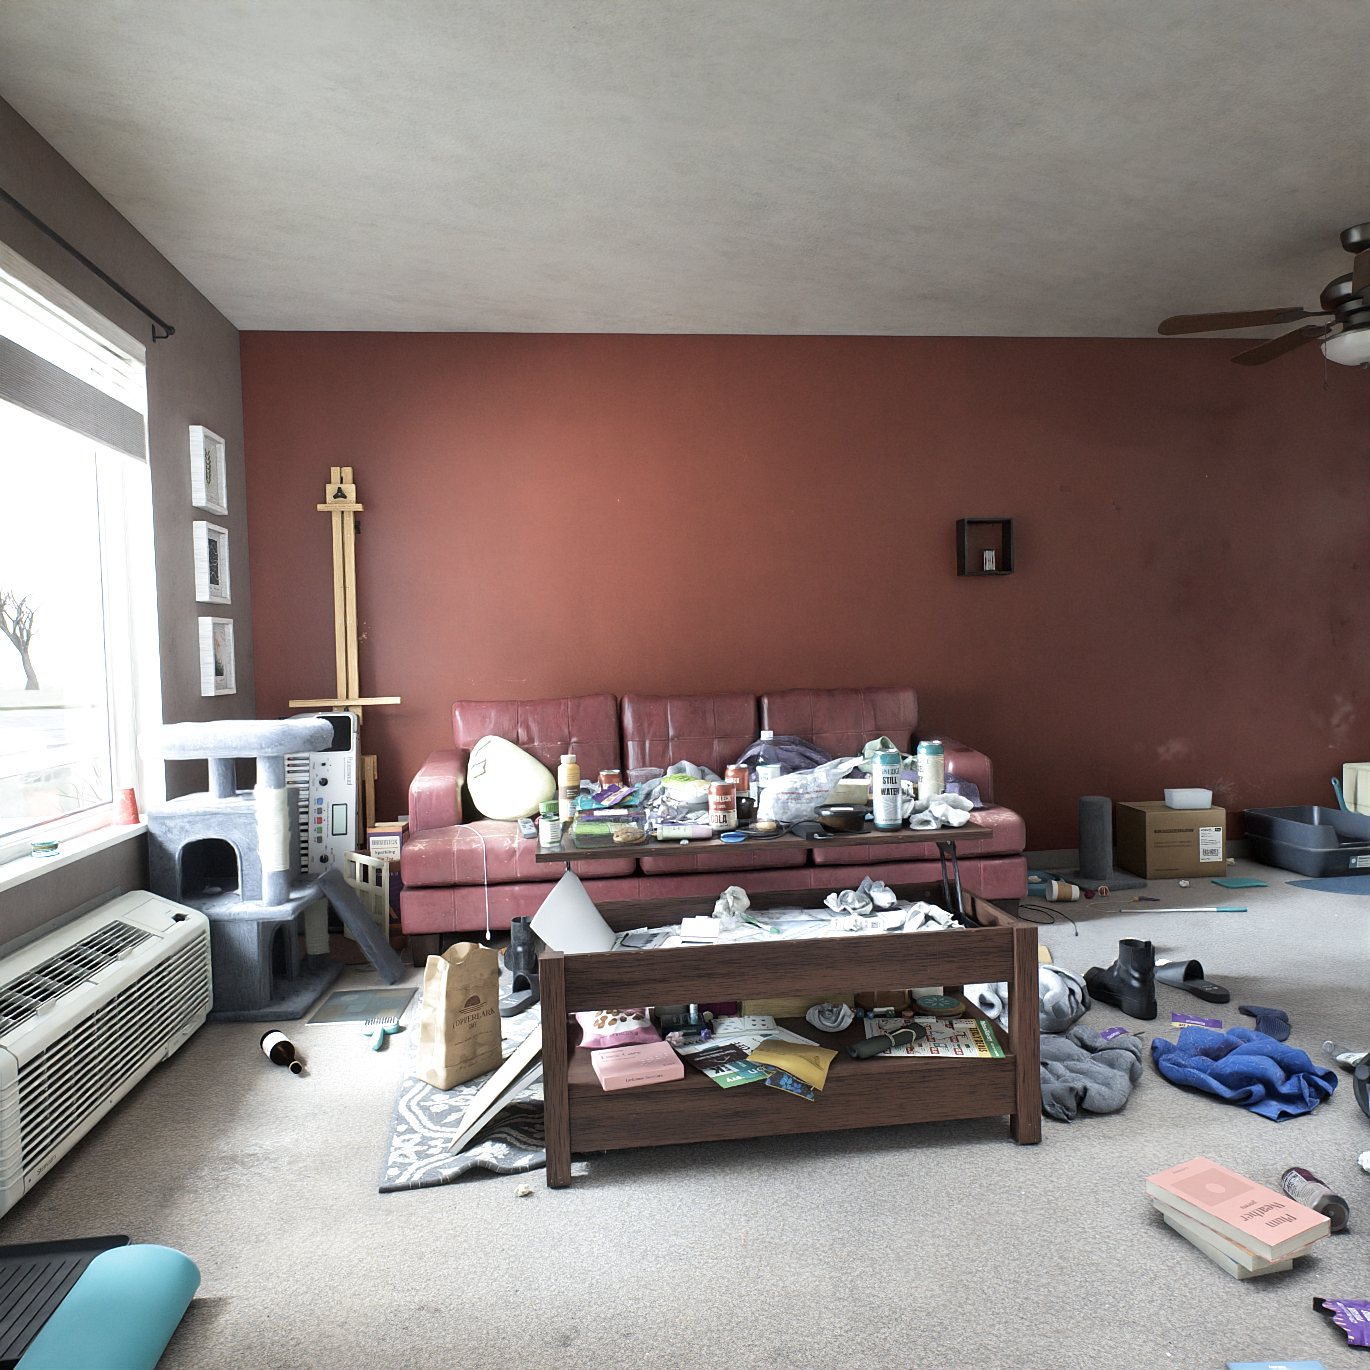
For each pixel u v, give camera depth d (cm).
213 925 291.5
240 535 404.7
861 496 444.6
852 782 264.2
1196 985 292.0
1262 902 390.5
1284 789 473.0
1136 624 461.7
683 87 244.2
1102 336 454.4
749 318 415.6
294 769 394.4
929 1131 214.4
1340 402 470.5
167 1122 229.2
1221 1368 142.5
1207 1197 171.7
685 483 435.1
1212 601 465.8
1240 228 338.5
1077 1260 168.3
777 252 347.4
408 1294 164.5
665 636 436.1
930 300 400.3
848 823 230.5
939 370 447.1
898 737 413.9
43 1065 197.9
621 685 434.4
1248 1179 177.0
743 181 294.1
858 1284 163.7
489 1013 250.1
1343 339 338.6
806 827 225.3
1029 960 205.6
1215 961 321.2
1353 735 476.4
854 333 439.6
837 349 441.3
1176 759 466.0
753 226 325.5
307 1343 153.3
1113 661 460.9
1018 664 455.5
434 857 334.2
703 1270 168.6
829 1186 193.7
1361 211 327.7
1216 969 313.4
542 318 408.1
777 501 440.2
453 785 364.9
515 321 410.8
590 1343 151.5
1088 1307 156.4
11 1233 185.8
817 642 444.2
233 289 366.8
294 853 331.9
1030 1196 188.1
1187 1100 225.3
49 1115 200.9
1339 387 470.2
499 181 289.7
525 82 240.2
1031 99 254.2
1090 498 457.3
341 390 417.0
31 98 240.8
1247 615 468.1
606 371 429.7
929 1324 153.5
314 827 389.2
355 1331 155.8
